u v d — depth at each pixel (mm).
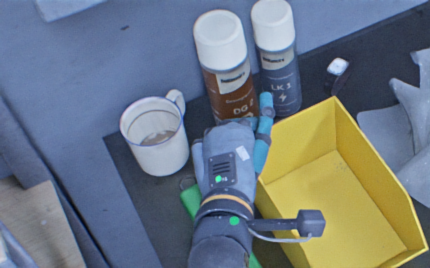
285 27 1005
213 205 791
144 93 1137
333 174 1089
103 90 1091
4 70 977
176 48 1101
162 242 1041
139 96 1137
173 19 1056
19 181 1030
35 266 608
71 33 986
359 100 1171
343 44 1231
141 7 1012
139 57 1078
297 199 1067
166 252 1033
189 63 1137
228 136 849
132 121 1078
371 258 1020
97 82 1073
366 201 1066
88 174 1211
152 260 1499
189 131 1139
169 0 1027
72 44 1001
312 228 768
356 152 1036
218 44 949
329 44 1231
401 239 1035
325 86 1145
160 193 1082
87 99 1088
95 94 1089
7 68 977
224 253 750
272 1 1015
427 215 1065
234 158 837
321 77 1195
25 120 1059
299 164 1091
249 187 833
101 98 1100
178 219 1060
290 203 1064
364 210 1059
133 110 1069
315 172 1091
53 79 1029
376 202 1060
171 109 1080
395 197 977
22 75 998
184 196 1043
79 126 1121
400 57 1217
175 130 1125
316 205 1062
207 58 973
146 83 1123
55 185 1072
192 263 753
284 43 1026
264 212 1026
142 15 1023
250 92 1053
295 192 1073
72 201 1241
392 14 1294
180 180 1077
